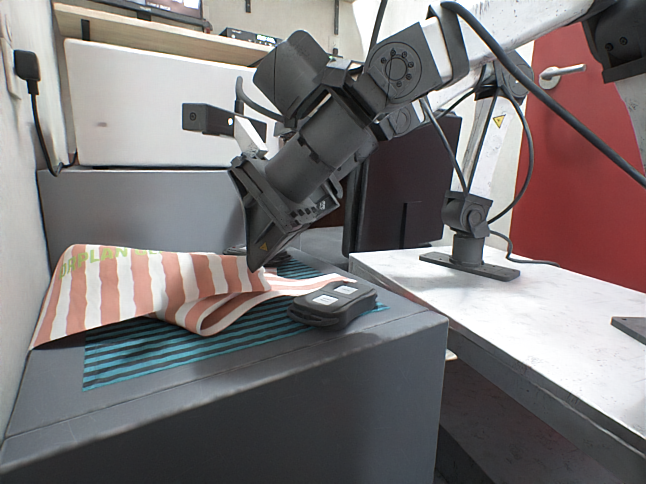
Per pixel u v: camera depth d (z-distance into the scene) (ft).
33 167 1.724
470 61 1.071
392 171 3.139
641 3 1.033
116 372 0.949
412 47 1.048
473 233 2.311
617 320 1.609
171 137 2.126
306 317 1.203
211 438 0.880
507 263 2.620
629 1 1.087
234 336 1.155
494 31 1.060
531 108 3.843
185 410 0.830
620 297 1.985
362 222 3.072
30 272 1.375
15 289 1.120
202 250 2.253
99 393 0.869
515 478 1.834
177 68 2.076
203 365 0.995
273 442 0.987
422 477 1.431
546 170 3.768
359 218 3.069
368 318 1.315
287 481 1.042
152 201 2.045
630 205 3.181
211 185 2.209
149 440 0.796
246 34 4.847
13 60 1.383
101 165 1.972
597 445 1.087
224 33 4.794
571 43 3.463
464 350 1.623
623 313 1.769
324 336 1.173
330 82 1.083
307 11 6.137
